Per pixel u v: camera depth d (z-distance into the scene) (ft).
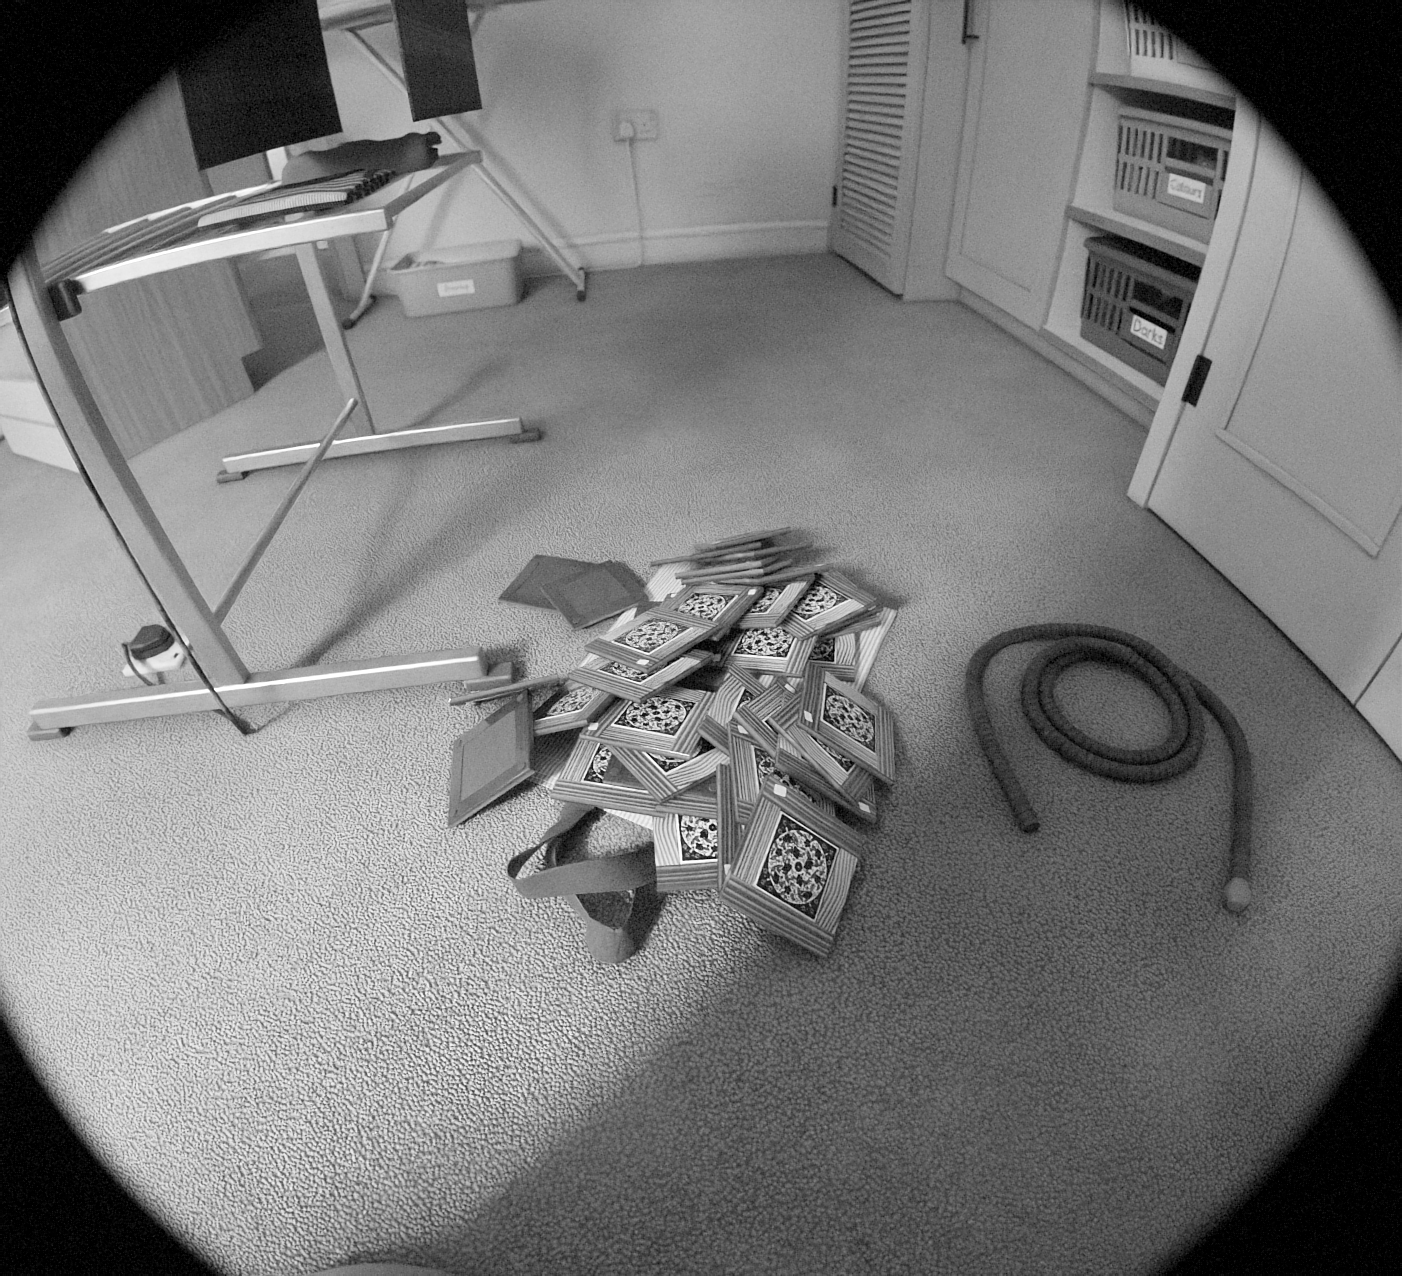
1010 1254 1.269
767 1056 1.633
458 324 6.407
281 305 7.822
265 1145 1.479
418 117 1.784
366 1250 1.319
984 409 4.373
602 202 7.333
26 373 5.028
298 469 4.223
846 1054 1.625
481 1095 1.584
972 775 2.233
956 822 2.103
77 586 3.389
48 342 1.577
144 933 1.902
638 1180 1.439
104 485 1.885
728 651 2.546
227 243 1.629
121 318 4.272
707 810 1.996
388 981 1.804
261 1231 1.325
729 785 1.945
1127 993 1.671
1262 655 2.570
